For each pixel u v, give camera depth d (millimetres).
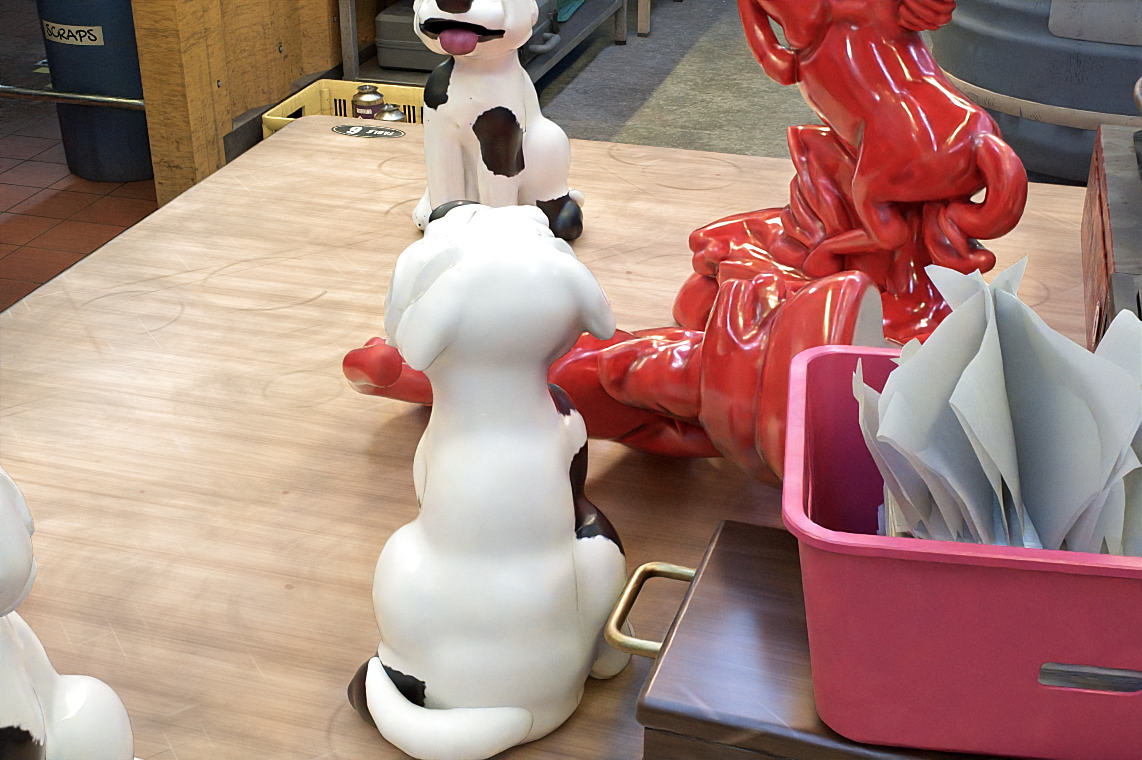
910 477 460
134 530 694
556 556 538
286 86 3345
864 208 746
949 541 415
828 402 524
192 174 2985
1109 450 416
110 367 841
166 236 1015
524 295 509
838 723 462
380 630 549
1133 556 437
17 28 4525
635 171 1131
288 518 703
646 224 1034
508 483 524
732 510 709
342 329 885
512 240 516
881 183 731
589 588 548
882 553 413
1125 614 418
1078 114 1515
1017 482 443
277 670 603
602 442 766
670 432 710
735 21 4597
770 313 579
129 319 898
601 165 1143
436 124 955
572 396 673
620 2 4273
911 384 433
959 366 443
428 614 534
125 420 787
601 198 1080
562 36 3894
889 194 731
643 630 626
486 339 511
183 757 557
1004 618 425
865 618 433
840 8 738
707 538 688
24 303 918
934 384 437
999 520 455
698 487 727
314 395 812
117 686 594
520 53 3564
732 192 1090
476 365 519
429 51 3556
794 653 509
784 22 759
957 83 1613
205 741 565
